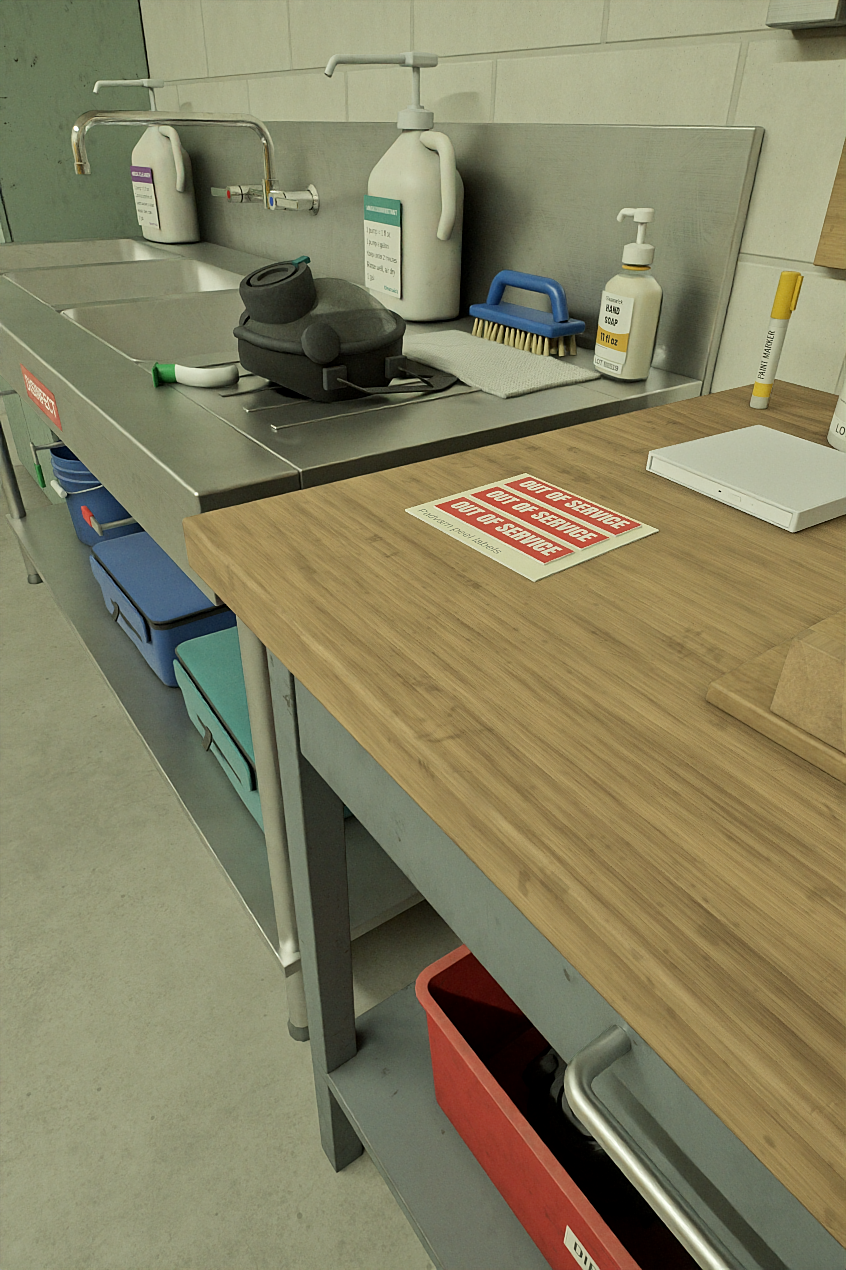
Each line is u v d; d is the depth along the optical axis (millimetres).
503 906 416
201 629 1490
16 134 1918
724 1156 324
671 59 879
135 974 1237
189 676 1327
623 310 894
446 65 1162
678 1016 254
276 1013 1187
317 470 688
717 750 348
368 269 1238
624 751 347
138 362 987
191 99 1873
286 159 1568
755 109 821
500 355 1007
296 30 1443
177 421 783
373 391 834
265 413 809
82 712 1785
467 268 1230
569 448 677
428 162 1100
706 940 266
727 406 791
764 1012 244
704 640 424
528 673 395
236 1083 1099
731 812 317
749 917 274
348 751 530
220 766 1345
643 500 584
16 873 1399
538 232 1089
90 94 1968
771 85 801
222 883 1389
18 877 1392
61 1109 1065
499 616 441
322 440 743
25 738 1706
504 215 1132
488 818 317
